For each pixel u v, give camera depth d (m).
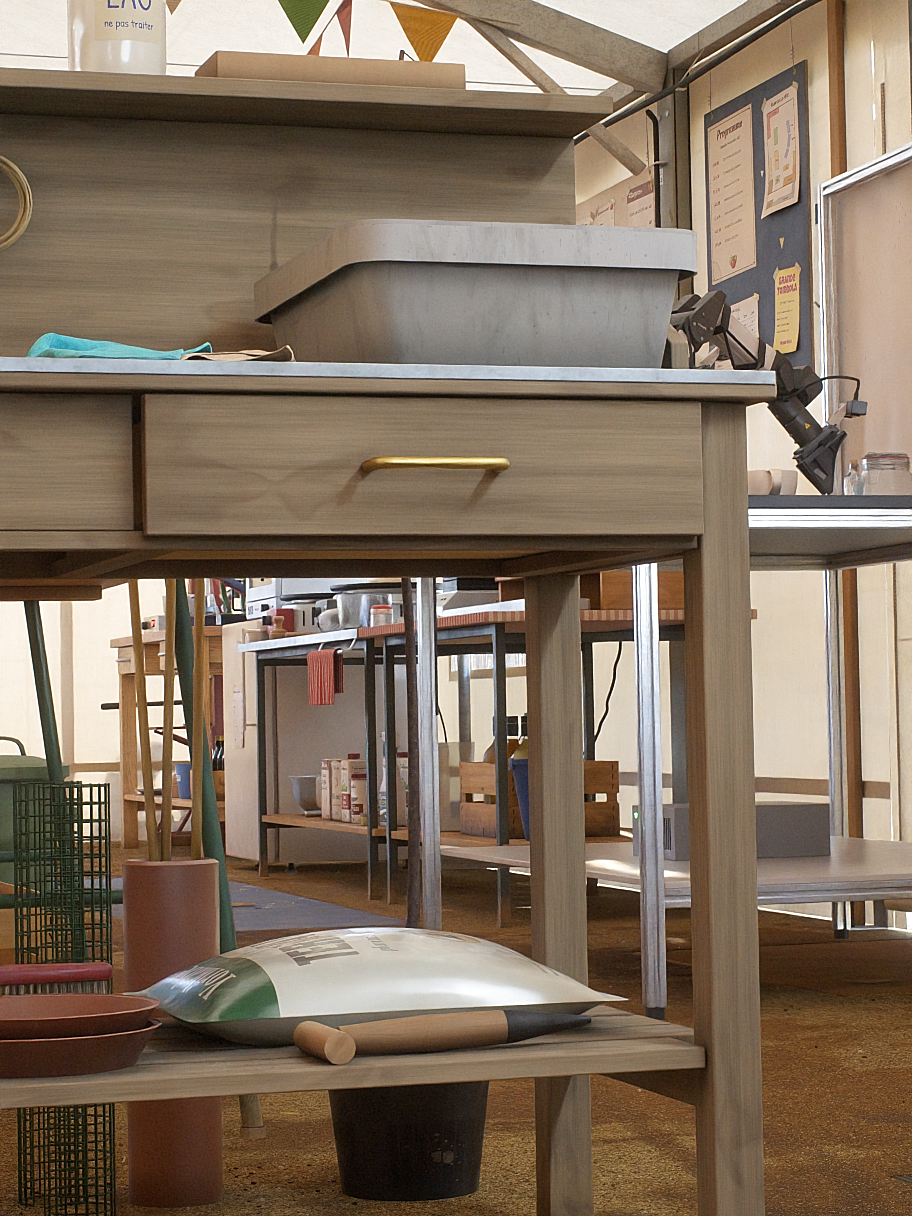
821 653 6.980
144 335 2.781
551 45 7.675
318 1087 2.320
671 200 7.748
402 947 2.565
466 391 2.351
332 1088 2.324
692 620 2.448
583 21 7.705
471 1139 3.056
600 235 2.455
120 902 3.470
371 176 2.856
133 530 2.371
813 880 4.843
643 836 4.770
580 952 2.840
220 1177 3.054
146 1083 2.279
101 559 2.454
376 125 2.843
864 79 6.708
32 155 2.756
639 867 4.791
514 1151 3.355
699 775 2.436
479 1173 3.088
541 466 2.374
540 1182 2.849
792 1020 4.707
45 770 5.997
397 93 2.747
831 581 6.383
